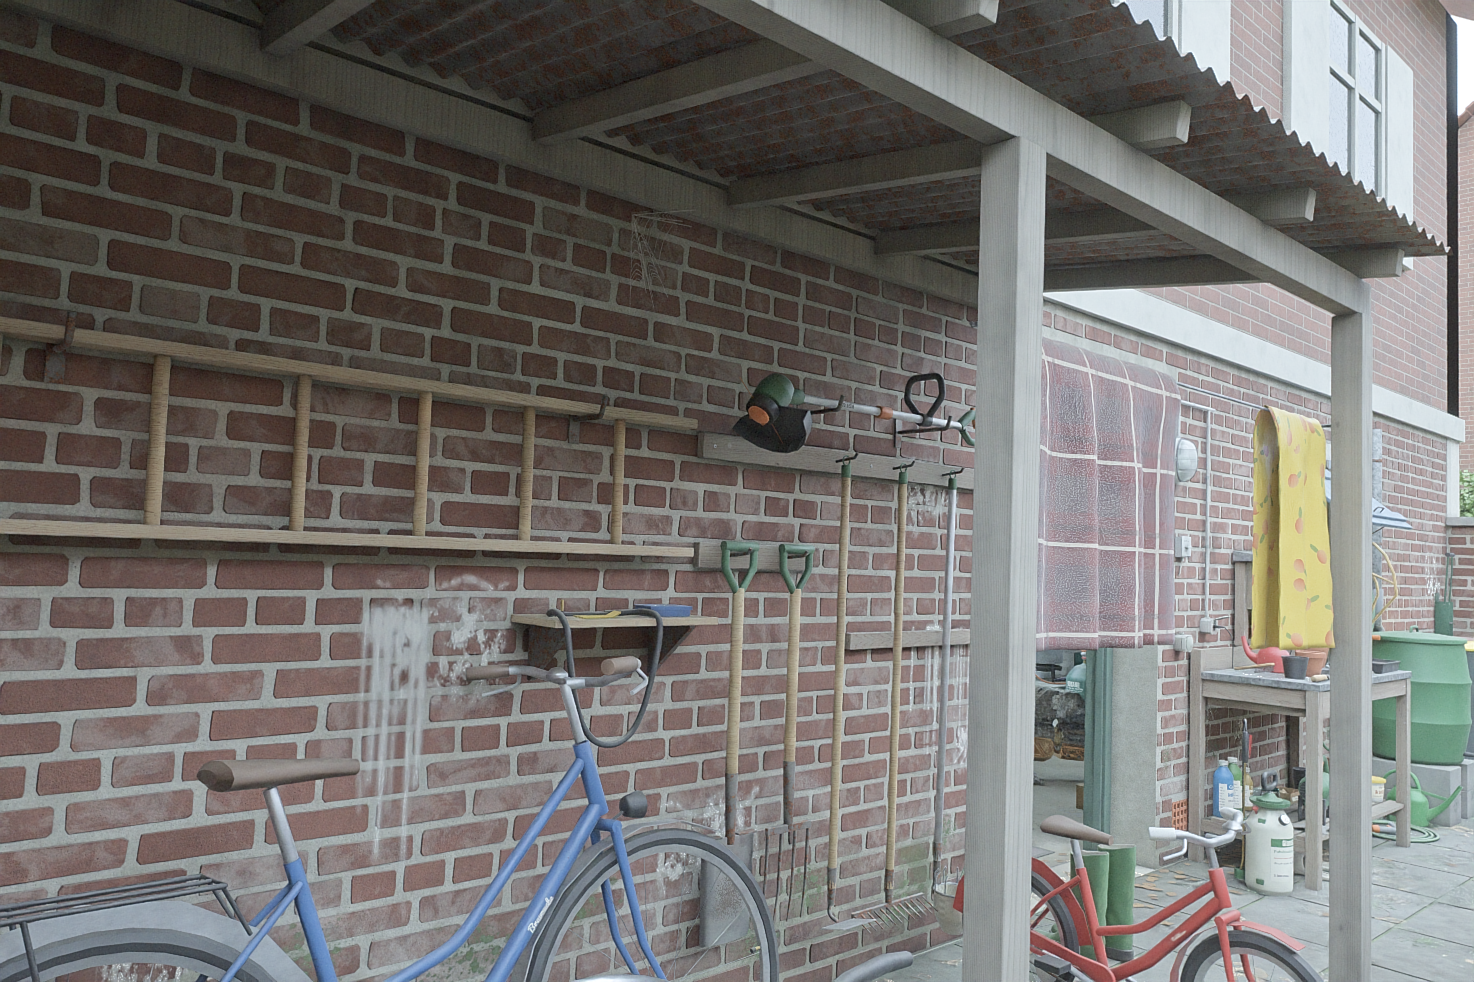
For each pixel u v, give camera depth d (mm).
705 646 2903
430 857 2357
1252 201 2459
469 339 2445
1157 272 3277
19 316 1861
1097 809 4717
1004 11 1706
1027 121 1797
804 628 3159
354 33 2160
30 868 1856
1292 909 4104
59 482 1897
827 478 3237
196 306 2053
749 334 3034
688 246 2890
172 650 2015
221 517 2080
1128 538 2102
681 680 2841
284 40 2016
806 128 2444
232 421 2094
